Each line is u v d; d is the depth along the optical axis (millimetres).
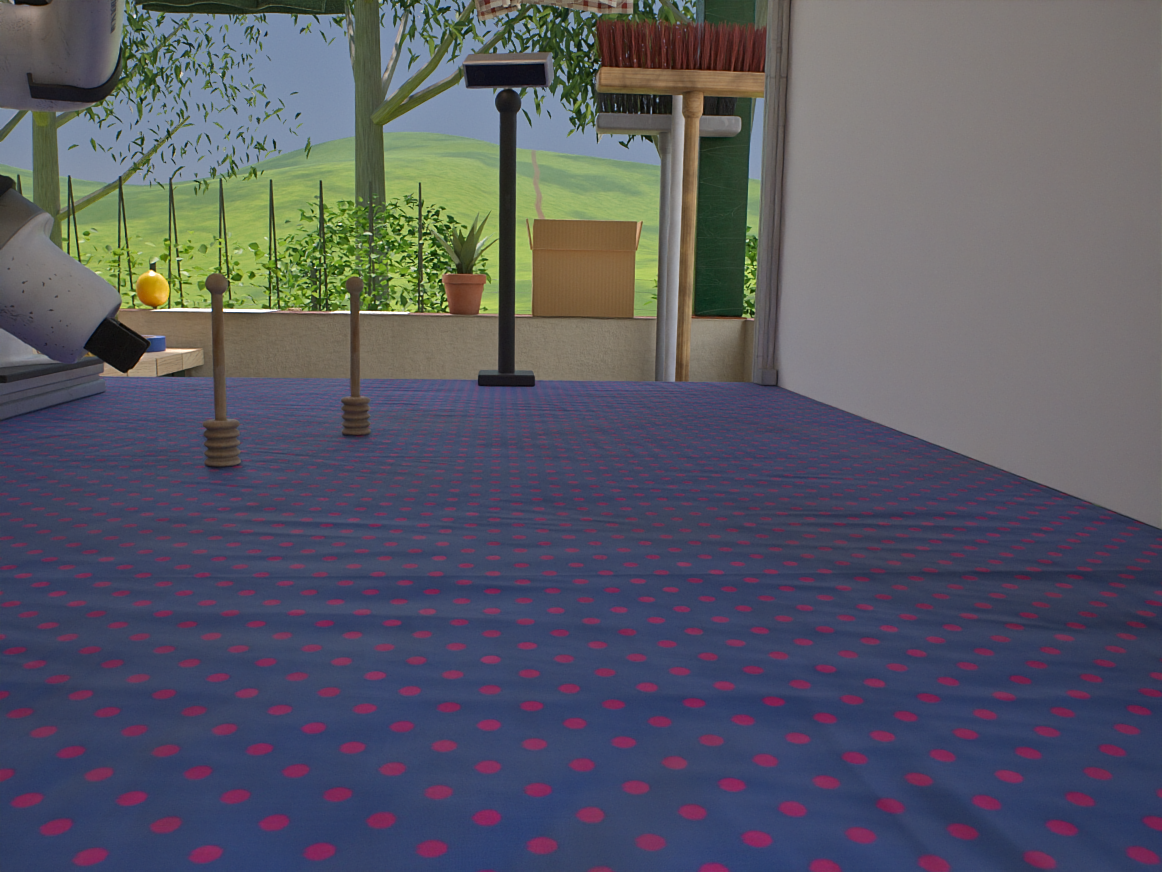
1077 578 372
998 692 265
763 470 582
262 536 412
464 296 1913
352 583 351
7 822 193
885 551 406
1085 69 511
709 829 196
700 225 1905
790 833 195
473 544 406
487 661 281
